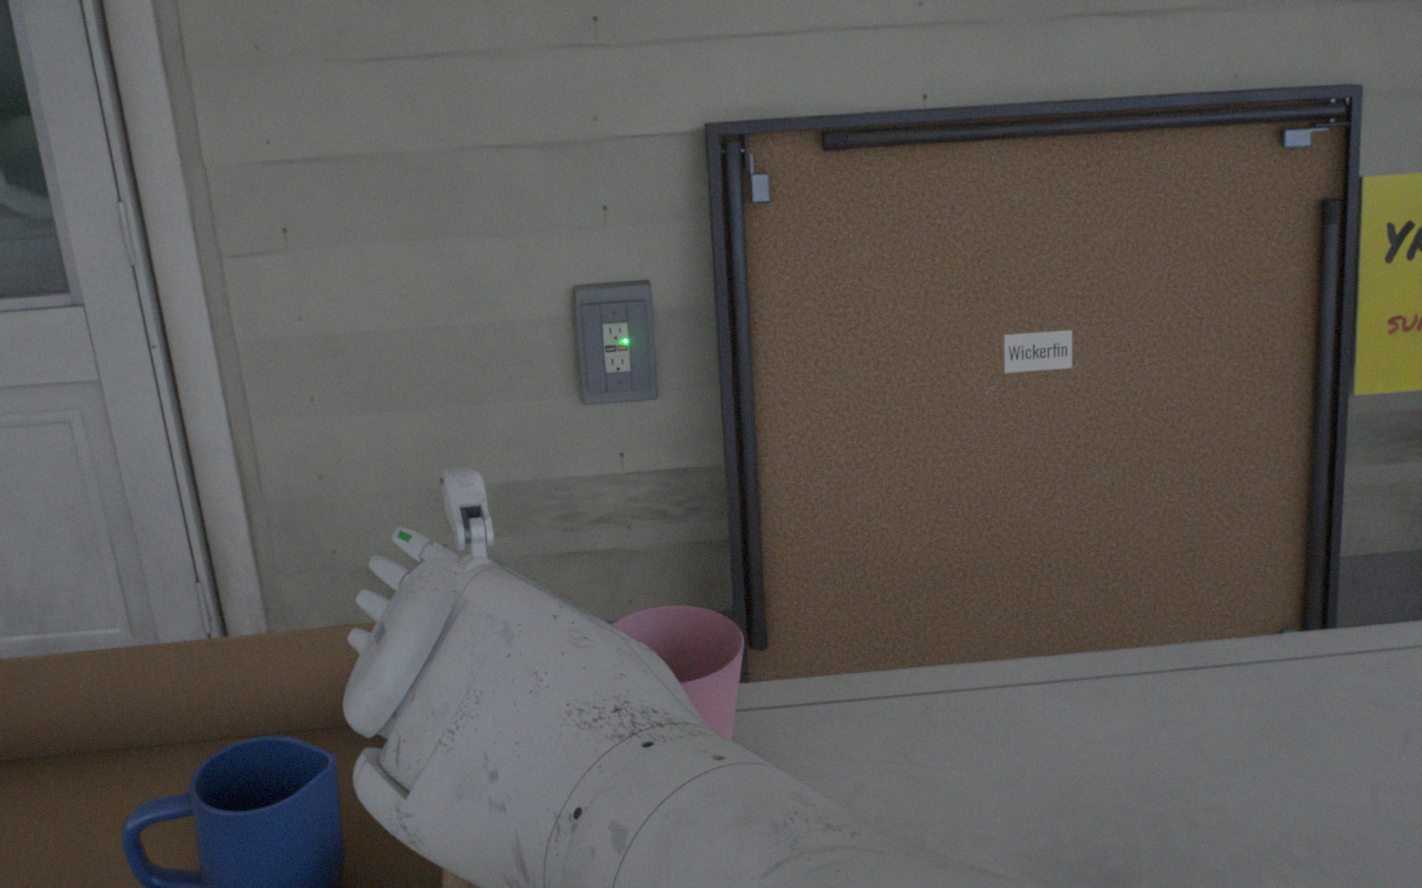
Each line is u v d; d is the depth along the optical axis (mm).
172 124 1876
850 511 2081
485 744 511
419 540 862
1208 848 814
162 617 2127
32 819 868
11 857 838
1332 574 2139
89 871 826
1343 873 791
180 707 919
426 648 594
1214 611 2164
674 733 481
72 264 1919
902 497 2082
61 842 849
